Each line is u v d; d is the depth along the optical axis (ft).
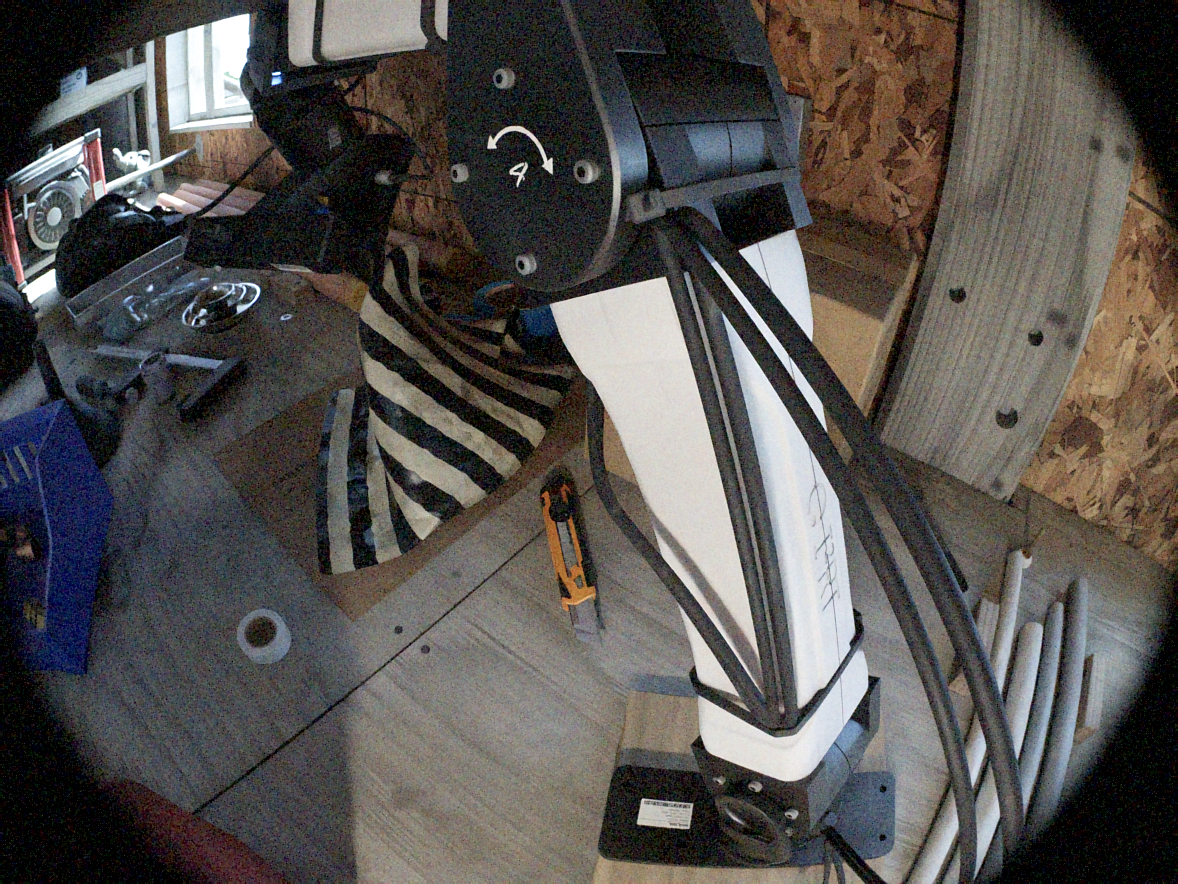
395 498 1.591
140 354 2.282
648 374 0.503
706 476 0.525
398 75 2.952
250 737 1.026
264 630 1.287
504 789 1.033
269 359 2.339
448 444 1.570
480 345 1.917
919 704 1.157
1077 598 1.258
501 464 1.682
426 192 3.300
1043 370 1.469
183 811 0.588
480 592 1.472
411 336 1.599
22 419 1.170
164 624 1.223
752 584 0.442
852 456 1.961
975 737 0.988
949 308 1.637
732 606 0.577
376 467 1.787
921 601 1.432
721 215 0.503
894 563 0.245
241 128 4.598
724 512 0.529
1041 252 1.313
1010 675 1.168
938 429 1.853
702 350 0.391
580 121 0.362
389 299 1.589
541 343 2.432
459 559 1.557
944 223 1.527
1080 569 1.440
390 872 0.825
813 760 0.586
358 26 0.616
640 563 1.575
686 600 0.544
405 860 0.857
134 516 1.523
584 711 1.207
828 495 0.556
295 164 1.054
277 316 2.667
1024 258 1.367
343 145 1.070
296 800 0.922
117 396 1.963
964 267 1.535
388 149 1.287
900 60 1.459
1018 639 1.242
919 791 0.950
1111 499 1.538
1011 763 0.173
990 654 1.212
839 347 1.186
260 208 0.979
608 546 1.621
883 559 0.246
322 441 1.887
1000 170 1.291
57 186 3.450
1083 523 1.629
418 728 1.136
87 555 1.247
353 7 0.605
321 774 0.993
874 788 0.929
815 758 0.590
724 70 0.475
